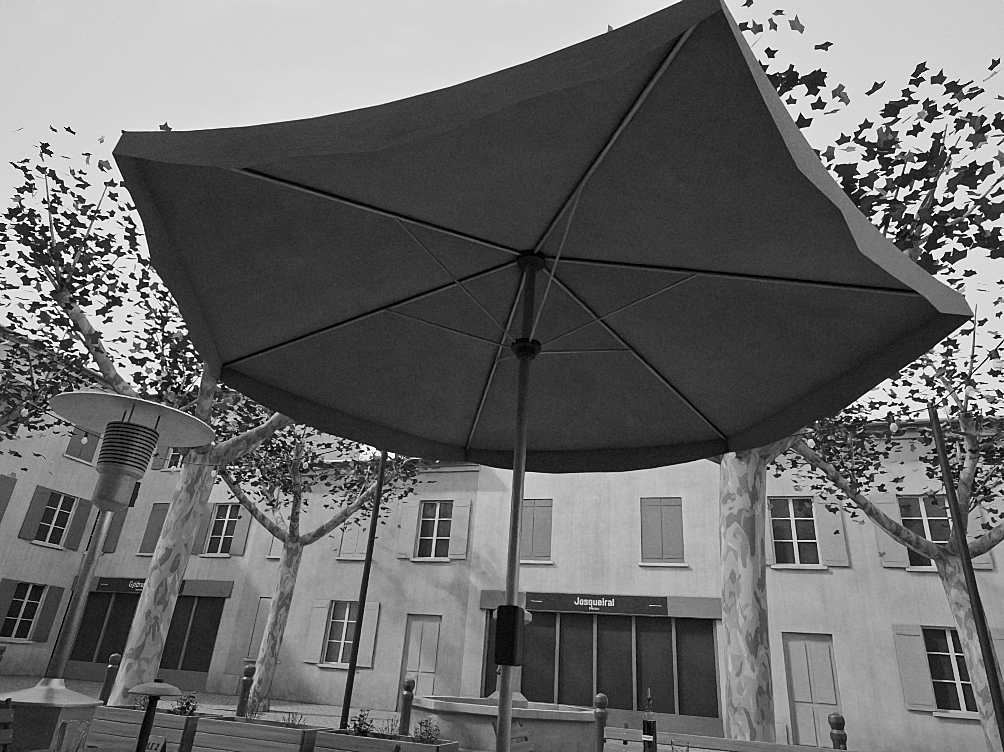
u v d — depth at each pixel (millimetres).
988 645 3393
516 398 3020
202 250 1886
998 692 3301
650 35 1108
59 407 3343
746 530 6217
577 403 2955
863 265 1780
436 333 2655
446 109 1237
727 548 6252
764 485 6457
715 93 1305
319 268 2128
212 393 8219
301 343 2620
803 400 2438
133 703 7215
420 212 1971
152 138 1460
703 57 1237
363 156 1562
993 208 5478
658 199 1749
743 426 2828
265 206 1813
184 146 1423
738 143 1416
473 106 1206
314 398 2847
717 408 2796
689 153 1513
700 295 2237
